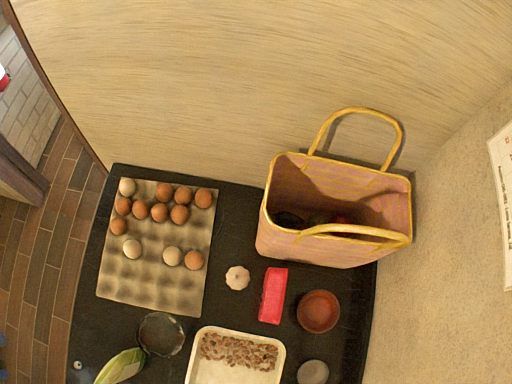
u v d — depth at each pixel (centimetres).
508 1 16.1
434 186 46.8
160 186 66.6
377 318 58.1
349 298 67.2
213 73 41.0
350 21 28.4
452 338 32.3
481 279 29.9
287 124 50.1
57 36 33.4
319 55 34.6
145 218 67.2
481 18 20.6
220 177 74.4
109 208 69.6
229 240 69.8
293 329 63.7
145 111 52.1
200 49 36.7
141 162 73.1
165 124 55.5
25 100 134.9
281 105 45.7
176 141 61.1
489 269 28.8
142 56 38.5
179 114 51.9
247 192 74.5
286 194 67.4
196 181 74.3
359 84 37.9
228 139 57.6
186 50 37.0
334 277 68.8
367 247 47.2
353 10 26.8
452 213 40.2
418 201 52.0
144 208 65.2
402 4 23.9
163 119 54.0
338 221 67.9
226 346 60.1
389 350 48.9
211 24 32.3
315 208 71.7
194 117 52.2
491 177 31.2
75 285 142.7
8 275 137.0
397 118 42.4
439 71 31.0
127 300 60.4
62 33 32.9
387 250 47.4
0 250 141.5
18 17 27.7
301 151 57.4
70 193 161.3
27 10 26.9
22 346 122.5
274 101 45.1
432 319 38.9
